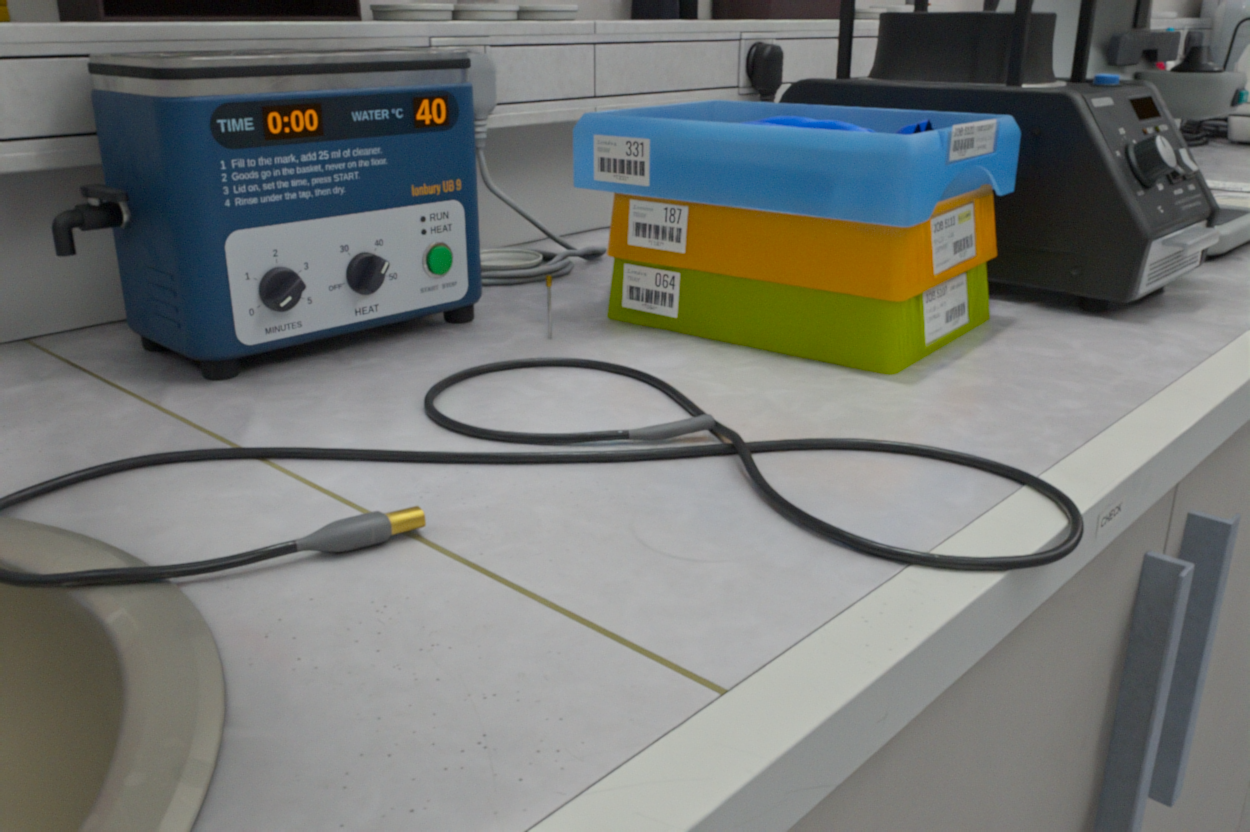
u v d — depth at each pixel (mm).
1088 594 555
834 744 327
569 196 1014
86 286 712
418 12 790
